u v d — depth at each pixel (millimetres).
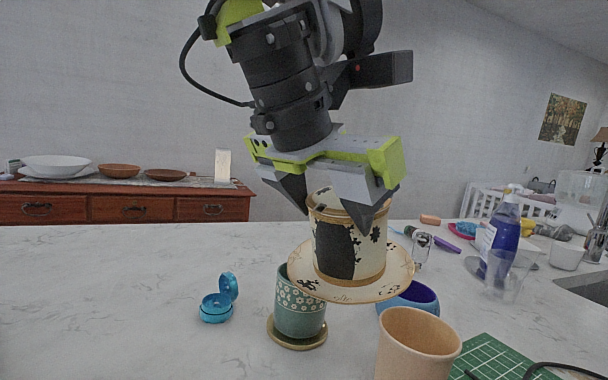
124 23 1781
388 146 206
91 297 503
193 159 2127
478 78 3502
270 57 215
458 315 590
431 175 3574
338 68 280
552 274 868
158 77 1919
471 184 3683
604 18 3138
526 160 4275
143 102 1918
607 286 962
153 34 1852
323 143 248
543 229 1294
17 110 1681
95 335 421
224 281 559
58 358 376
